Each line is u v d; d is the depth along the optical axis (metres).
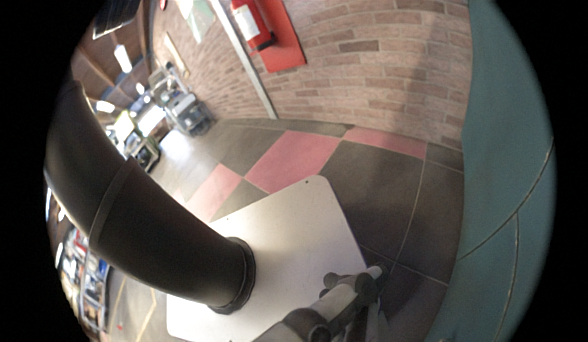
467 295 0.139
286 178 0.892
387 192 0.614
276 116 1.414
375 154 0.760
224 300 0.256
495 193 0.155
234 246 0.335
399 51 0.465
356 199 0.654
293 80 0.987
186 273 0.184
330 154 0.881
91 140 0.065
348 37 0.557
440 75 0.404
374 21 0.424
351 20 0.476
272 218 0.399
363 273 0.118
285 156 1.021
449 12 0.167
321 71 0.808
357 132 0.913
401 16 0.332
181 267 0.178
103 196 0.084
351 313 0.091
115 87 1.647
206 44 1.114
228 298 0.261
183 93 2.553
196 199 1.152
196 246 0.215
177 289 0.173
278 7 0.560
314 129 1.095
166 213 0.180
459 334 0.089
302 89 1.009
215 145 1.707
